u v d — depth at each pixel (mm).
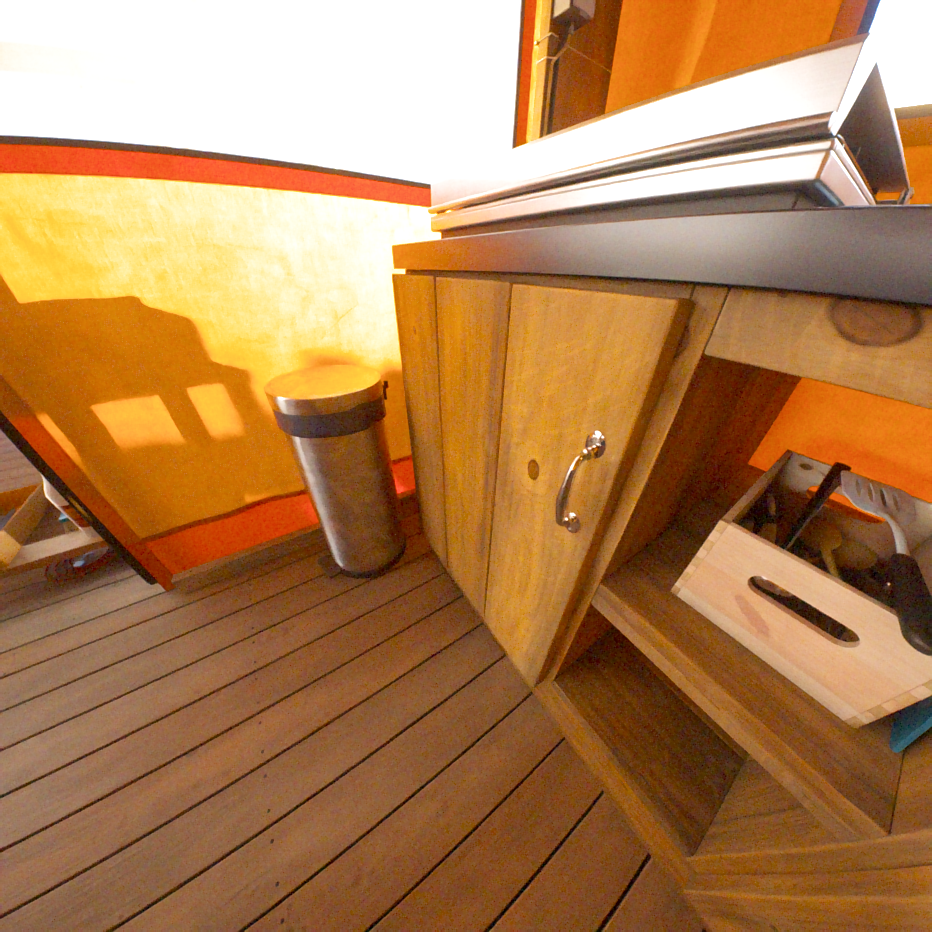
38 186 463
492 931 445
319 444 697
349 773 603
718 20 541
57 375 584
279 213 665
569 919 455
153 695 695
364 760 633
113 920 422
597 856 515
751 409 437
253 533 1006
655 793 477
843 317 167
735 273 183
